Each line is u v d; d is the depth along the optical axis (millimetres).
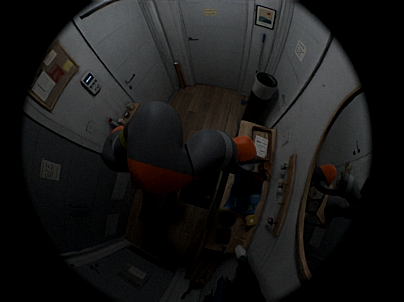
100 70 685
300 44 424
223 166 370
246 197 704
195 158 293
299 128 483
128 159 228
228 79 1894
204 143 325
